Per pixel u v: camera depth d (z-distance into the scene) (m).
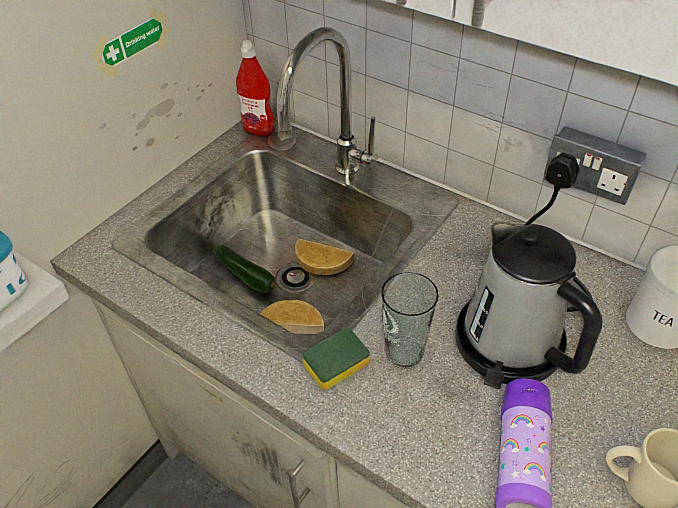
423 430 0.963
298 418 0.982
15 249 1.156
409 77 1.222
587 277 1.166
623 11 0.610
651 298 1.009
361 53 1.255
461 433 0.959
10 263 0.957
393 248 1.382
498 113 1.153
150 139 1.320
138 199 1.343
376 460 0.932
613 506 0.879
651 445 0.881
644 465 0.832
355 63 1.281
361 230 1.411
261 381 1.029
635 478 0.861
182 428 1.587
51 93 1.085
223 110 1.473
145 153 1.325
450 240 1.239
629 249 1.167
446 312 1.118
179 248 1.369
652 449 0.890
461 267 1.190
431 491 0.899
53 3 1.022
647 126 1.004
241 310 1.128
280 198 1.519
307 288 1.383
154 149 1.342
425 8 0.735
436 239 1.242
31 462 1.426
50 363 1.348
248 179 1.479
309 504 1.347
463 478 0.911
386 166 1.401
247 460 1.419
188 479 1.860
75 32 1.075
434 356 1.055
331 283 1.394
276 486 1.410
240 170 1.443
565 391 1.004
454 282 1.165
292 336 1.086
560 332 0.982
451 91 1.184
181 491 1.836
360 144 1.418
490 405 0.990
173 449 1.878
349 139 1.330
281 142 1.452
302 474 1.250
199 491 1.835
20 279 0.986
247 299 1.368
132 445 1.733
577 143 1.048
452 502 0.887
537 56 1.041
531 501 0.817
